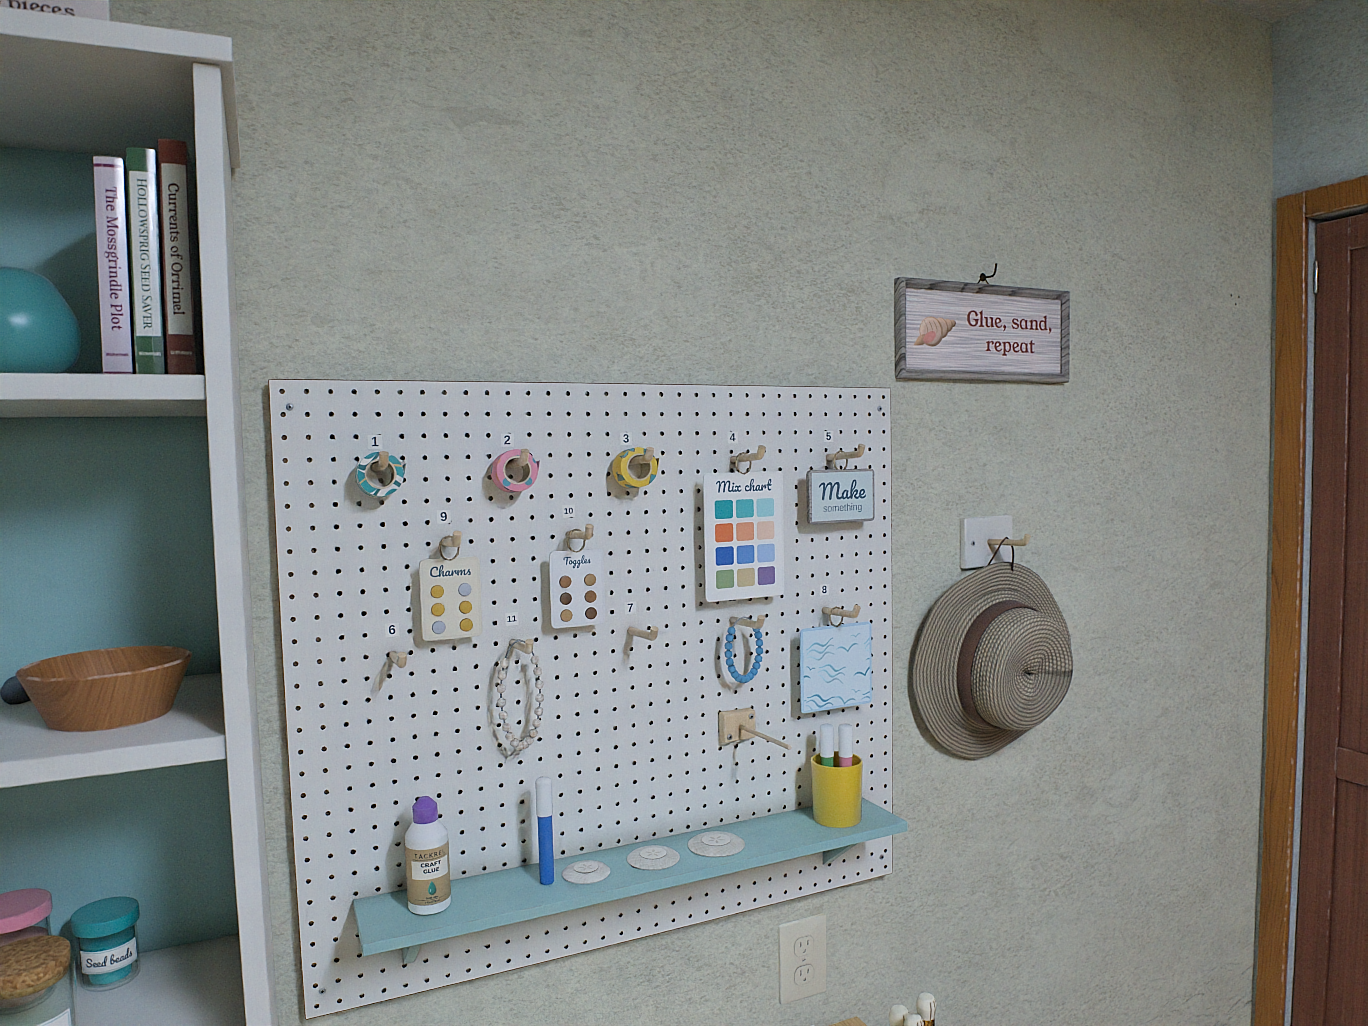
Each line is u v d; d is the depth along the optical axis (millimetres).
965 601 1412
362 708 1059
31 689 760
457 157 1093
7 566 906
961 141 1409
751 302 1270
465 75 1092
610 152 1173
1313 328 1695
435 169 1083
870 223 1346
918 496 1408
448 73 1083
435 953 1109
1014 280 1468
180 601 974
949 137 1399
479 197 1107
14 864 920
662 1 1192
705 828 1255
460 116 1092
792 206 1289
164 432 960
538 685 1108
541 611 1144
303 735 1033
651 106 1193
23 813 922
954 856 1478
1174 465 1651
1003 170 1447
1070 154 1506
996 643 1356
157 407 817
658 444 1198
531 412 1125
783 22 1269
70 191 912
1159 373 1622
